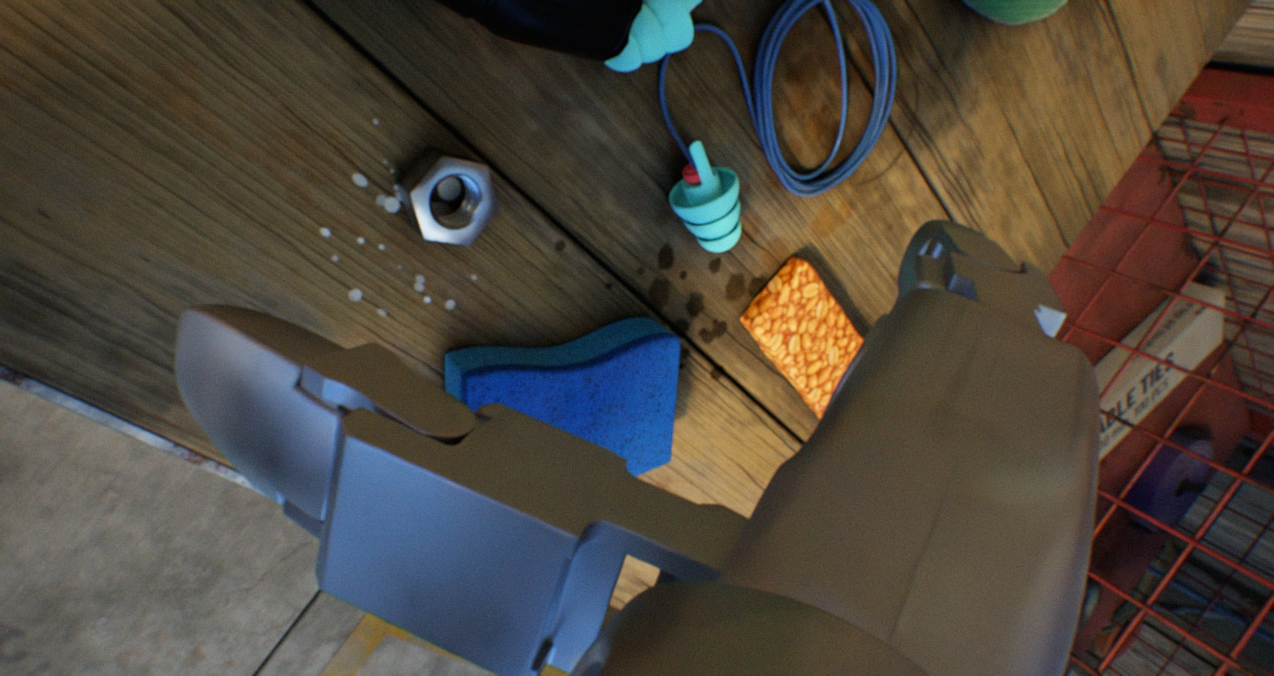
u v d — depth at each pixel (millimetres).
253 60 276
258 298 304
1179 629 534
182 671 1337
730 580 95
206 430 140
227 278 296
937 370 115
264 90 280
